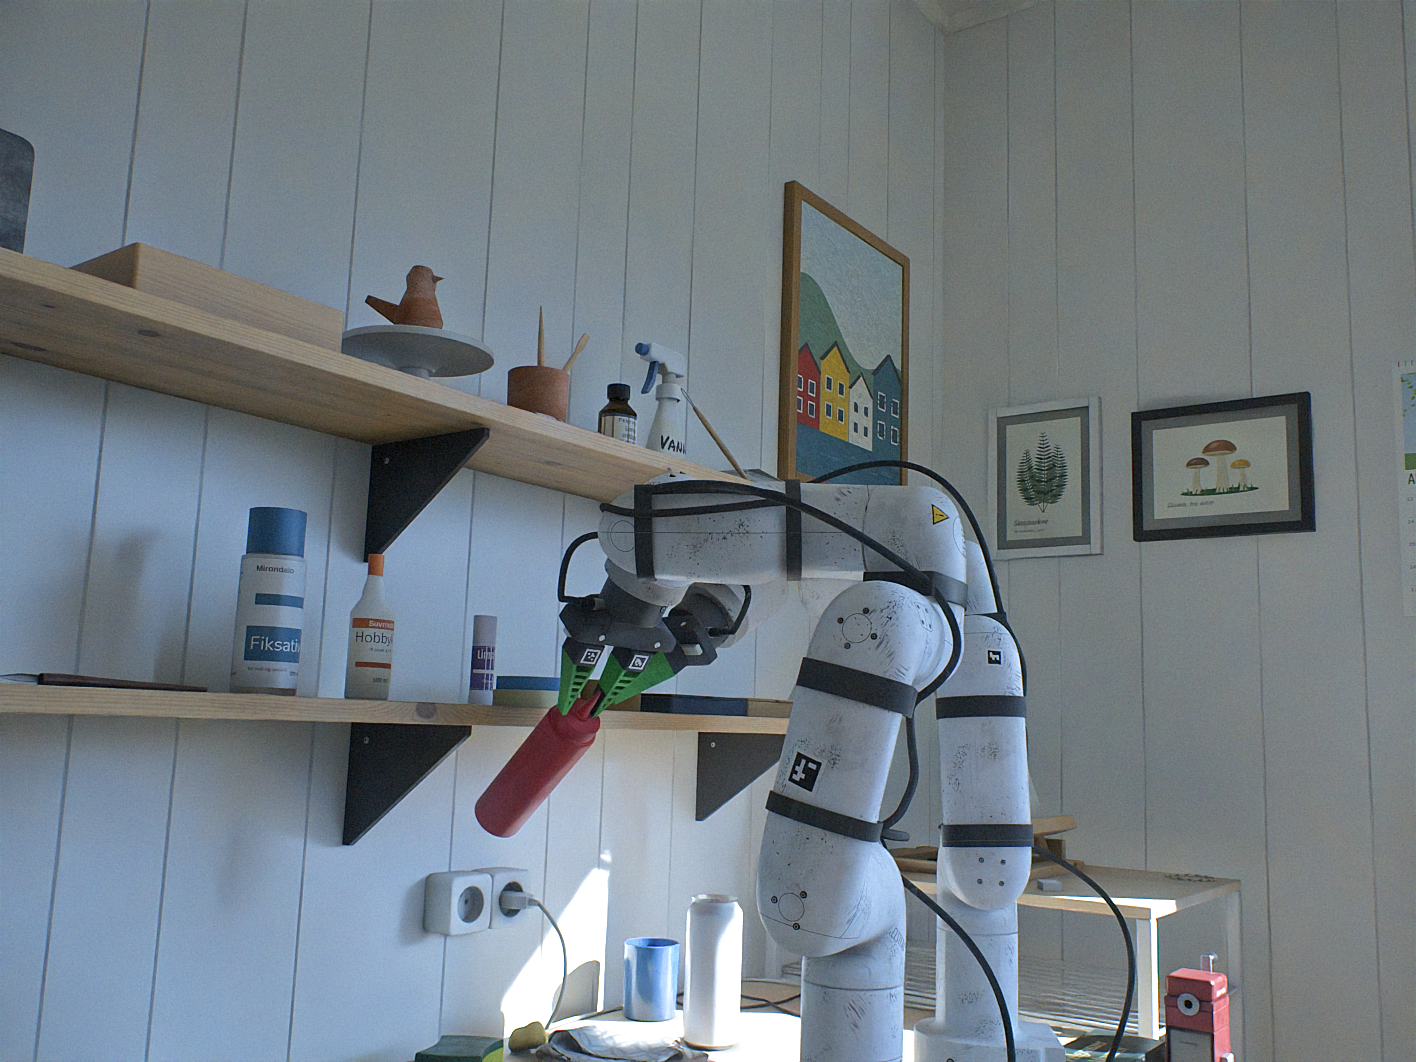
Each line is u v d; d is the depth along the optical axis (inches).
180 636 46.35
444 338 48.23
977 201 101.21
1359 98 84.82
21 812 41.42
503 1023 58.18
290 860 49.54
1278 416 84.46
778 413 80.66
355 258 53.95
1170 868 85.19
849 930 34.52
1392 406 80.98
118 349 40.68
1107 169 94.93
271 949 48.62
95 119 44.92
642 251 70.20
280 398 46.35
